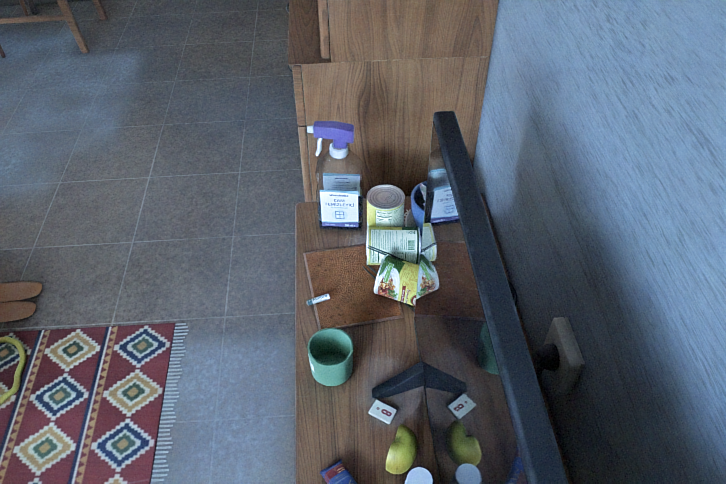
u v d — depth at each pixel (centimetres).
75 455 149.1
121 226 205.8
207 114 251.0
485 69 127.6
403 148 141.3
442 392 79.6
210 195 216.3
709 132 54.5
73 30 278.9
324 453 95.5
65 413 157.1
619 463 76.4
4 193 218.1
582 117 82.3
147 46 291.3
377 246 117.3
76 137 241.1
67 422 155.3
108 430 153.9
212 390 162.5
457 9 117.5
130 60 282.3
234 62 279.7
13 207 212.9
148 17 312.6
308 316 114.0
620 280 74.0
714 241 54.8
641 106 66.4
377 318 113.2
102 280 189.3
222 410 158.4
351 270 121.5
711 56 53.4
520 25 105.7
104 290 186.5
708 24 53.4
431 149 77.7
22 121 249.4
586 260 83.9
